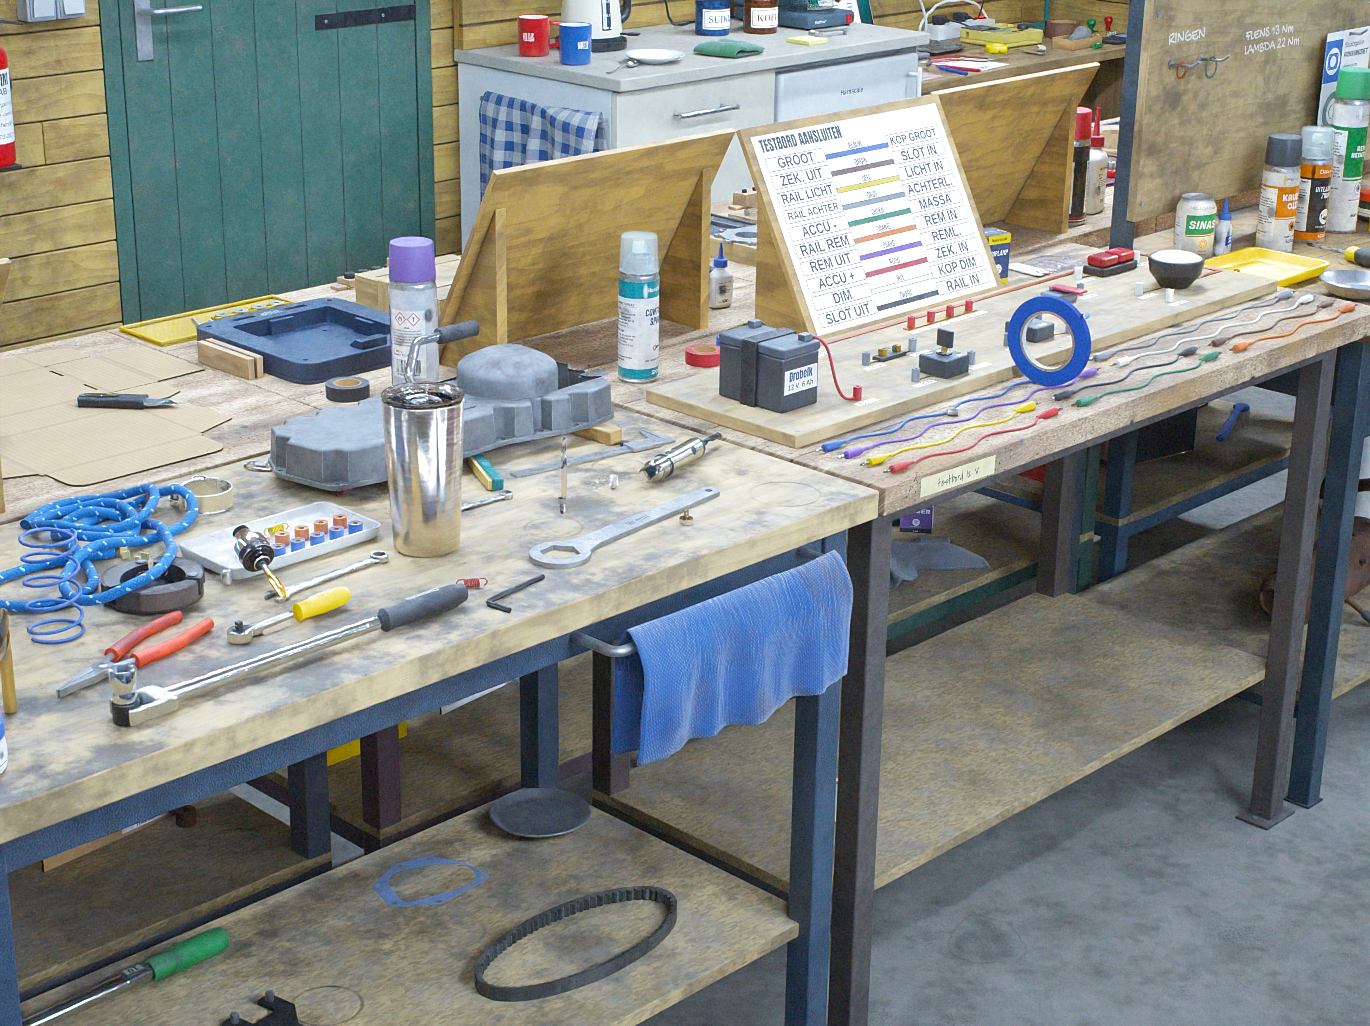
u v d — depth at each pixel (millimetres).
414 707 2260
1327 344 3378
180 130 5129
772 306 3280
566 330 3300
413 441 2386
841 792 2910
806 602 2534
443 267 3459
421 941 2807
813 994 2890
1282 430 4887
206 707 2083
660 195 3208
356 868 2976
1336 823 3771
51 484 2645
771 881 3047
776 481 2692
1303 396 3527
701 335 3288
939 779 3311
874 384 3007
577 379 2895
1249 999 3263
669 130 5420
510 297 3138
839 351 3152
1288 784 3902
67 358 3117
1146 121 3736
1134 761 3976
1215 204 3821
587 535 2497
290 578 2382
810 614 2539
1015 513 4375
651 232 3261
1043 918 3467
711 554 2476
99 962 2851
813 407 2908
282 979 2721
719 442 2826
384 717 2234
